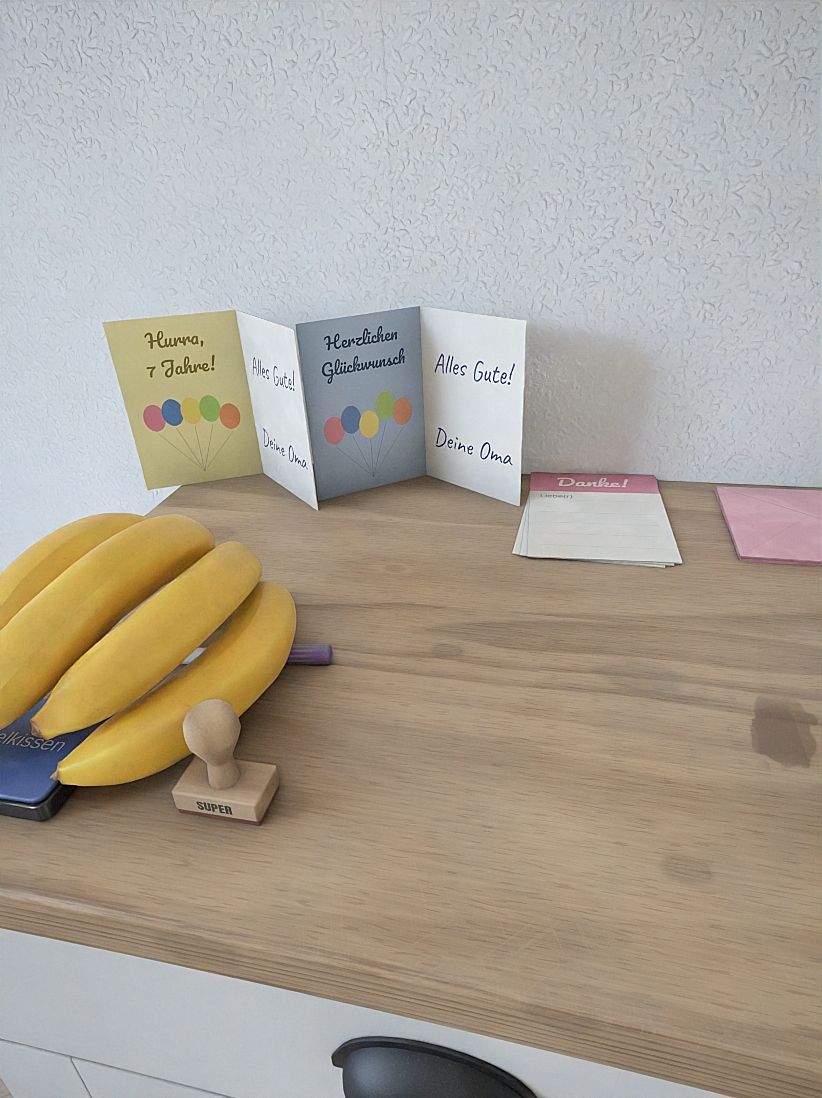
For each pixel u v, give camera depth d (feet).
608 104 1.579
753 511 1.751
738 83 1.511
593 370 1.873
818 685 1.216
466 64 1.602
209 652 1.150
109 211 1.961
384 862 0.954
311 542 1.748
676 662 1.285
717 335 1.762
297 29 1.645
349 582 1.576
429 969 0.830
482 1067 1.036
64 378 2.270
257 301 1.991
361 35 1.621
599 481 1.957
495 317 1.680
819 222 1.600
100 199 1.950
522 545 1.672
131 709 1.062
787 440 1.851
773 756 1.084
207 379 1.972
